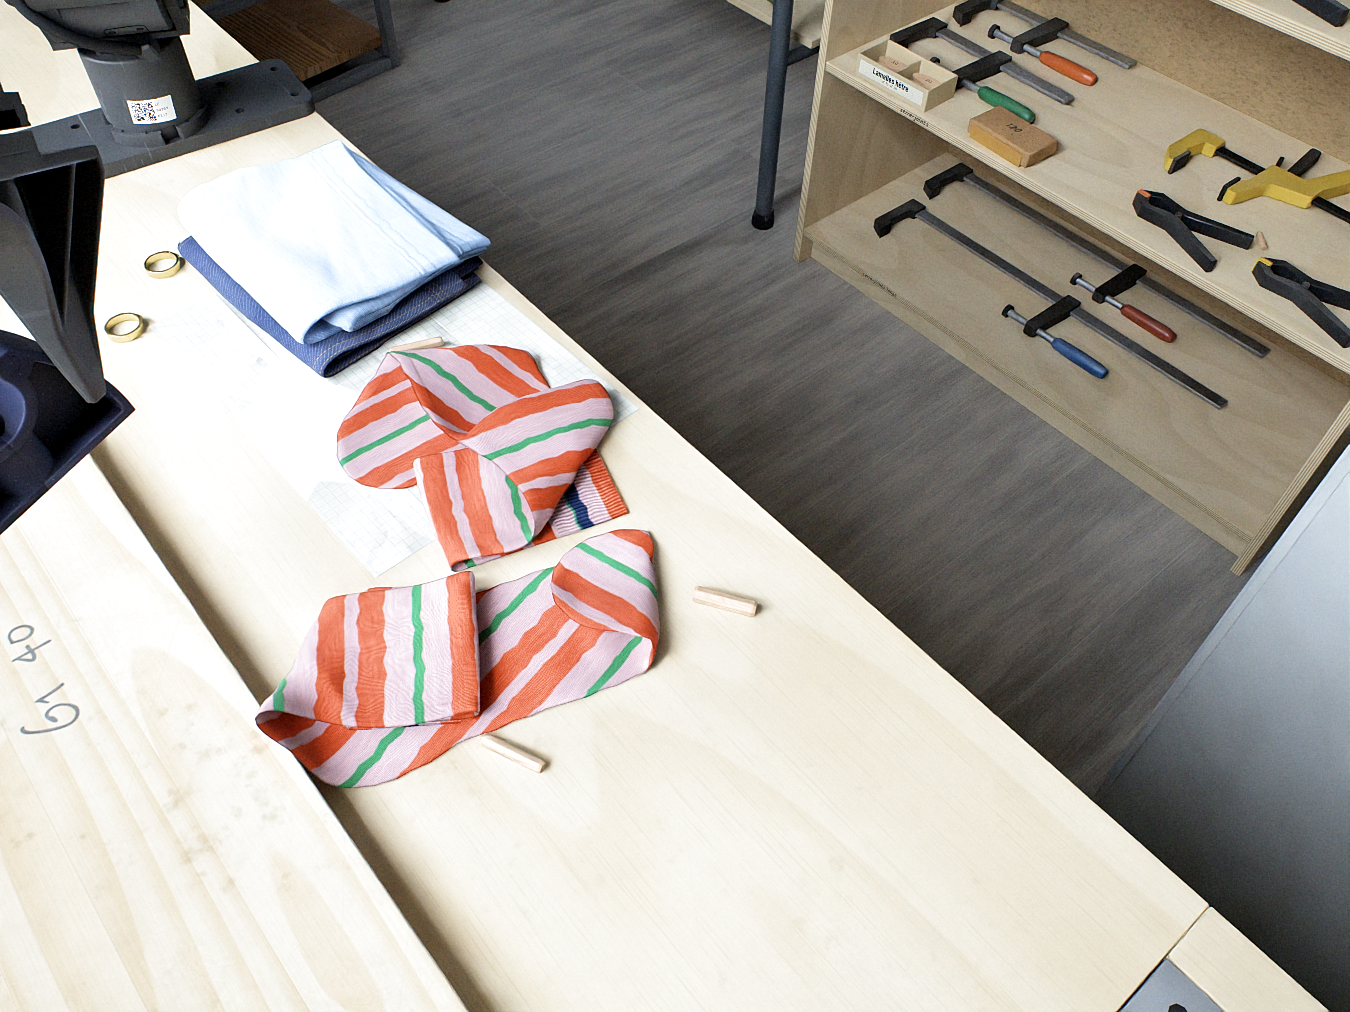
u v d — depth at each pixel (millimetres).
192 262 651
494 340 626
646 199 2048
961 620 1460
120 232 685
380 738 465
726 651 497
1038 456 1650
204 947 394
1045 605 1478
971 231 1878
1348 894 864
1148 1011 402
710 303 1862
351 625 491
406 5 2508
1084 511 1583
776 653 497
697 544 536
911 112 1560
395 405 589
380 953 394
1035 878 433
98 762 439
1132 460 1560
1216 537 1546
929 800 453
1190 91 1603
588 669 487
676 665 492
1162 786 1098
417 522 541
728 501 553
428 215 667
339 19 2334
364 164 700
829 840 441
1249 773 959
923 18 1730
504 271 1908
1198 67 1587
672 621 507
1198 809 1044
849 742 469
